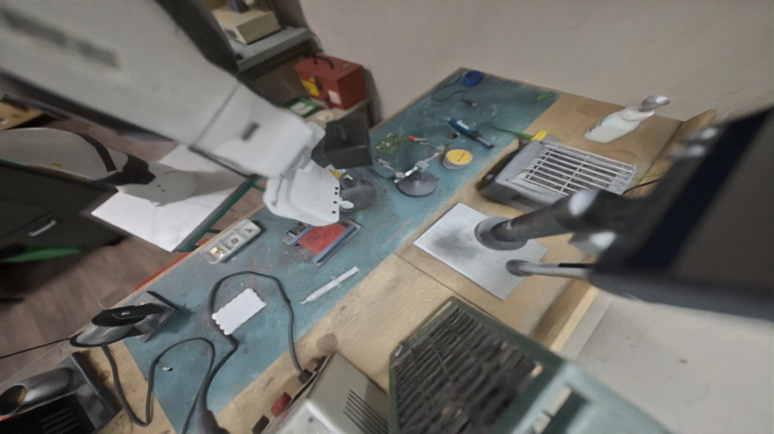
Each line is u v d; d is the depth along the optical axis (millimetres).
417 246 317
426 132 438
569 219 121
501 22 432
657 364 169
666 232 72
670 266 62
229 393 258
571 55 414
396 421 146
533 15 396
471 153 401
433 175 368
